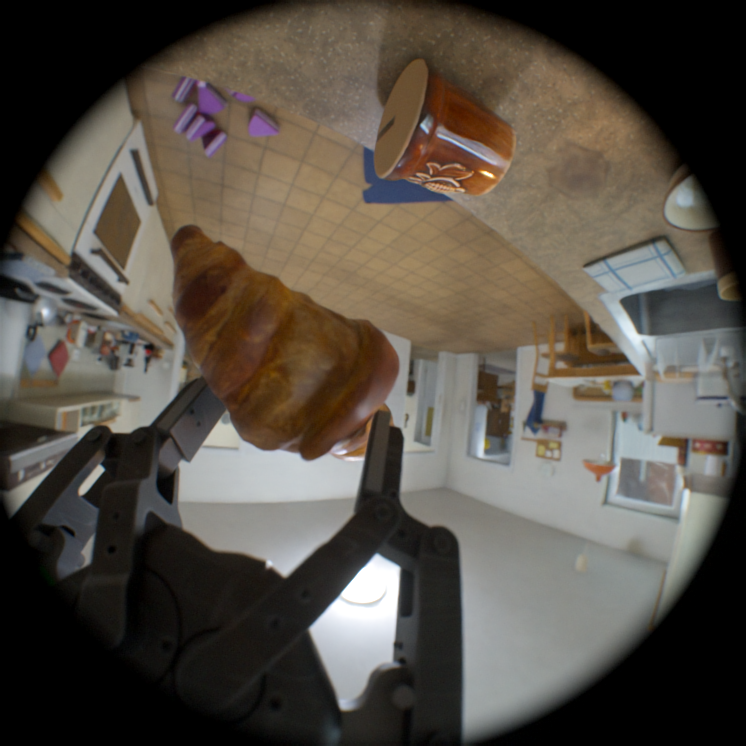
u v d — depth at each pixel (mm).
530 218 329
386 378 91
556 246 376
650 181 196
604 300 502
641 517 2195
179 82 602
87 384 1746
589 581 1827
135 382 2698
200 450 3047
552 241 366
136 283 1356
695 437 1016
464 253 1827
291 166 1175
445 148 168
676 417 1135
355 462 4159
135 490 58
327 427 82
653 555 1944
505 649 1227
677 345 654
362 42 141
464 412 5036
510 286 2198
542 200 289
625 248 324
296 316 84
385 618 1572
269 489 3473
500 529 3168
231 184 1297
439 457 5080
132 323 1389
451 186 207
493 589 1908
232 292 77
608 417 2805
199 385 99
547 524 3225
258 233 1821
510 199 303
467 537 2949
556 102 159
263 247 2025
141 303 1517
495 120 162
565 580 1912
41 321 807
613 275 388
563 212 298
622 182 215
